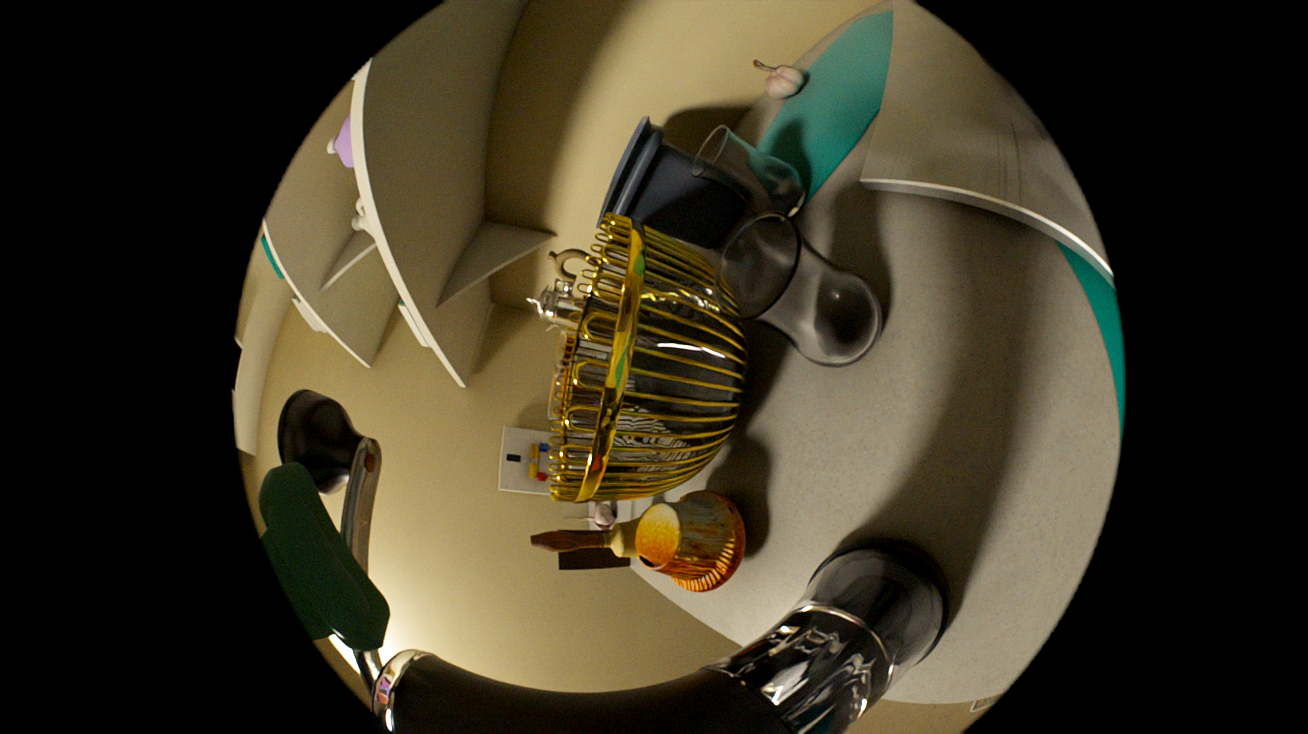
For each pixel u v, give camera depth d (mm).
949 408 79
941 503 72
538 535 234
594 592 590
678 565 146
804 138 163
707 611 192
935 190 68
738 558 153
